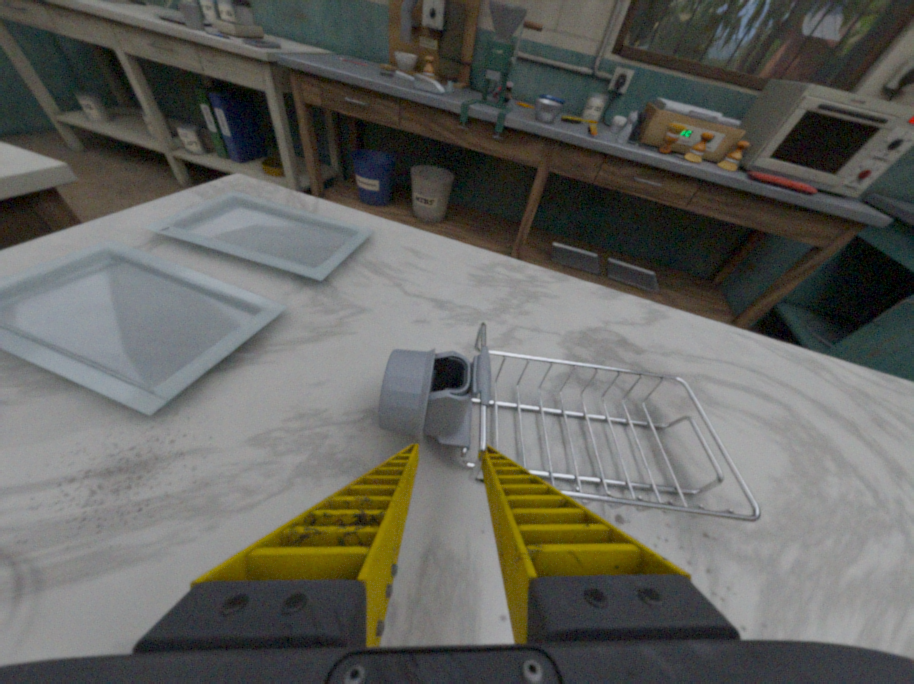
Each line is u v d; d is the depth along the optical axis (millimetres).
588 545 80
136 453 184
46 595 139
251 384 227
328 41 1780
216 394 217
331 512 96
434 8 1469
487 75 1286
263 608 59
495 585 169
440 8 1463
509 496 109
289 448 200
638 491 220
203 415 206
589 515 97
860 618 188
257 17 1803
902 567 215
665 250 2003
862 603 194
